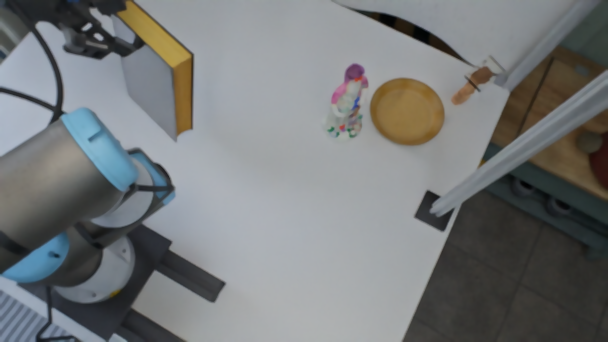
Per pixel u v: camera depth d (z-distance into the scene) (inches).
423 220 30.73
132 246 28.10
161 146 32.41
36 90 33.57
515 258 62.08
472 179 23.81
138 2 36.42
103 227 21.42
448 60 35.50
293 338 28.43
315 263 30.01
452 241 62.60
